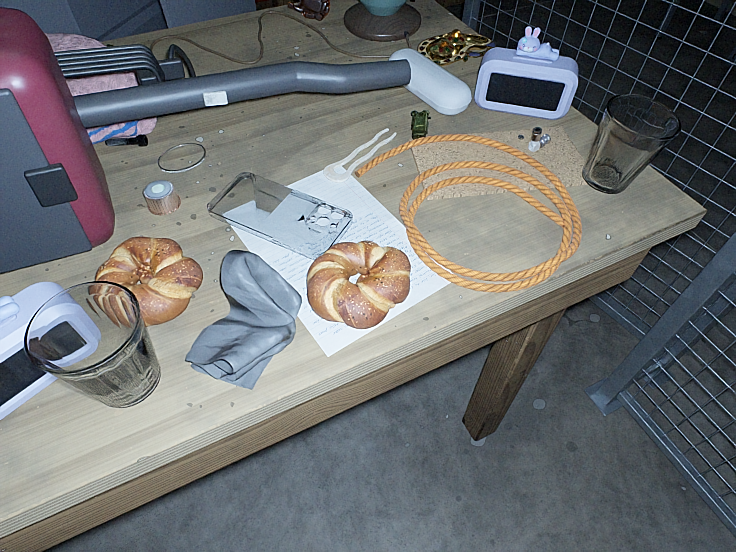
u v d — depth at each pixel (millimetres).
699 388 1281
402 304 511
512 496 1112
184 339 483
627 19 2580
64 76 529
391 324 496
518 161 651
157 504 1094
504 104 712
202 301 511
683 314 934
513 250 560
